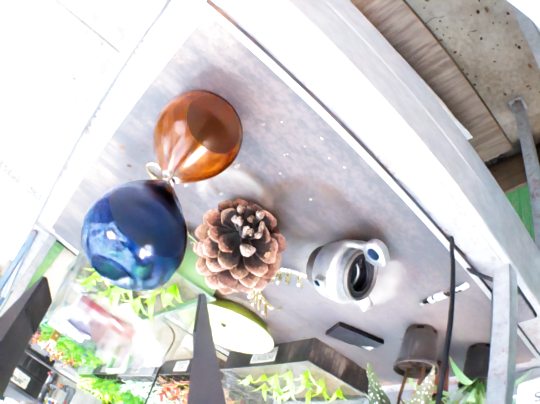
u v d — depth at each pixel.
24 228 3.048
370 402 0.597
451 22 1.017
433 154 0.359
